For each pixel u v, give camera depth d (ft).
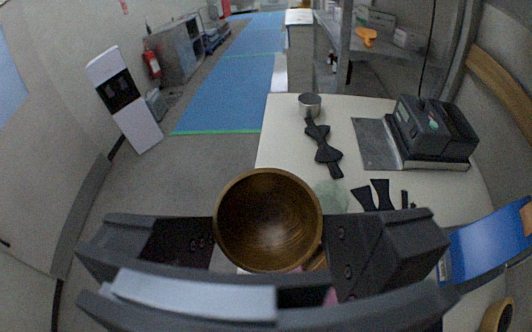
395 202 1.065
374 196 1.117
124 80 4.020
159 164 5.163
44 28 1.882
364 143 1.373
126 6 4.660
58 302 2.459
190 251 0.289
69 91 3.536
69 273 3.146
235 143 5.276
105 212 4.337
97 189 4.786
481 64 0.774
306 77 5.048
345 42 1.508
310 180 1.252
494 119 0.805
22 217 2.024
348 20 1.328
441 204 0.978
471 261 0.493
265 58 8.650
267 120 1.659
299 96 1.602
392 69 2.811
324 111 1.660
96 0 3.231
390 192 1.113
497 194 0.785
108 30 4.321
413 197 1.058
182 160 5.138
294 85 5.312
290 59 4.688
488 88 0.808
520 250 0.238
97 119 4.829
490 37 0.549
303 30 3.994
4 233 1.334
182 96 7.351
